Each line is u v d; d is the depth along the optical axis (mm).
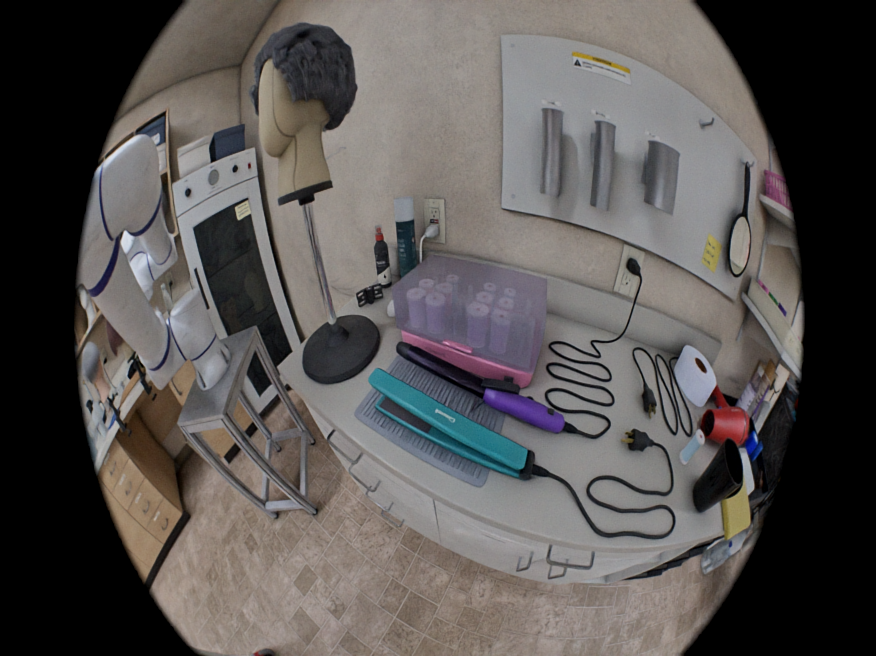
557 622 397
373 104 519
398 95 479
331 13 348
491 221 551
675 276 328
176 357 331
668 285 351
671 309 364
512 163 443
